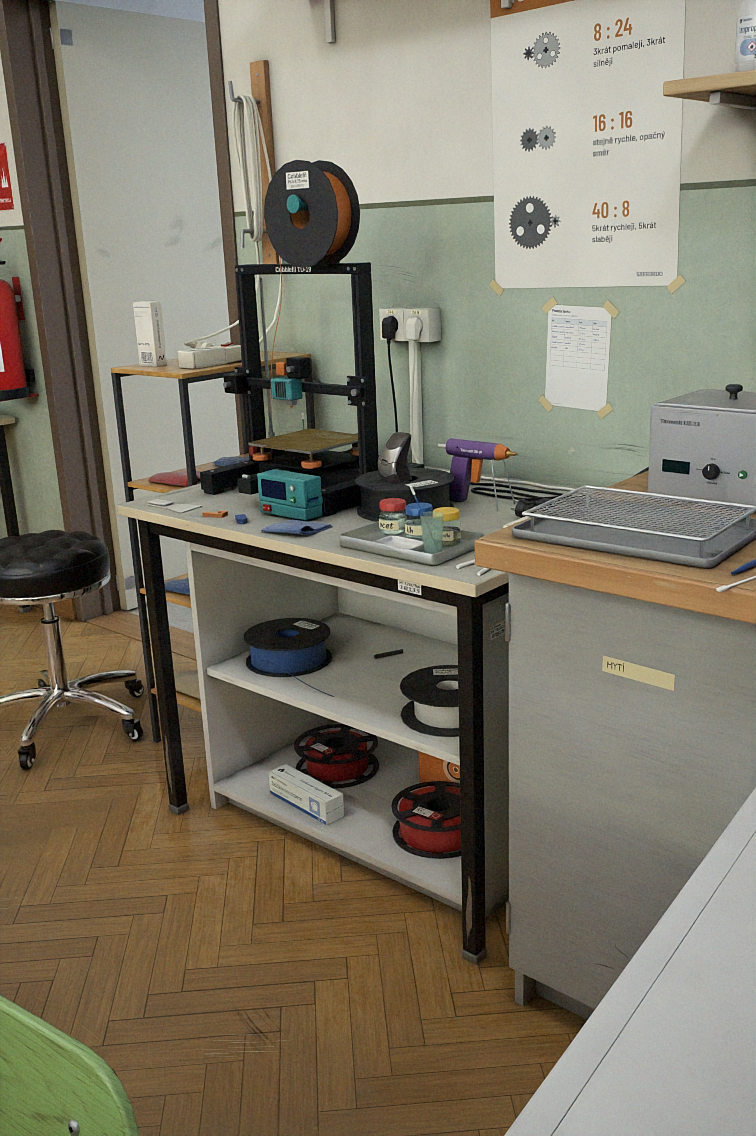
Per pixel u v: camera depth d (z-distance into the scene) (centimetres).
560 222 215.2
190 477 245.4
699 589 130.9
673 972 77.7
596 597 149.5
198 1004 187.0
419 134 232.2
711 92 168.0
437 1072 169.8
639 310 208.9
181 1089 168.5
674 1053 70.1
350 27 237.0
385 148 239.2
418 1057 173.0
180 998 188.7
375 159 241.8
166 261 371.9
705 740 143.8
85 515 369.8
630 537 149.4
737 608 128.2
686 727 145.3
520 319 227.3
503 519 203.8
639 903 158.3
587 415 222.6
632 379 213.7
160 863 229.7
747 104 175.2
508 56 213.4
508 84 215.0
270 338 279.1
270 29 252.3
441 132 228.4
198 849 234.4
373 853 218.1
